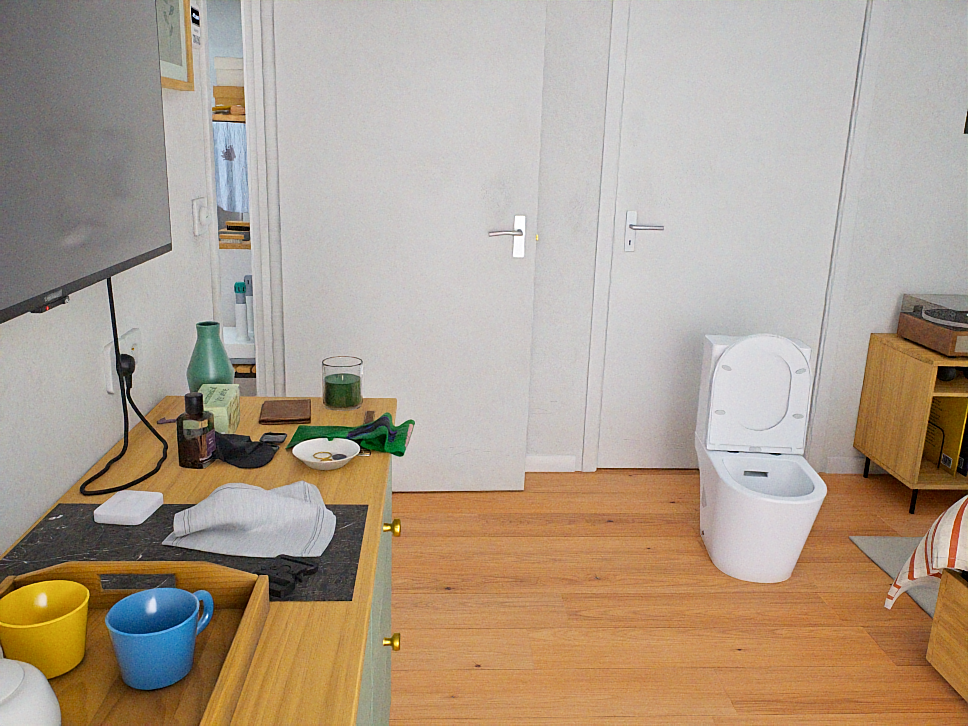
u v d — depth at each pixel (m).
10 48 0.895
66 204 1.038
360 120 2.837
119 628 0.794
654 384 3.420
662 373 3.409
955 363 2.975
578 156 3.151
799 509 2.420
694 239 3.272
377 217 2.928
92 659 0.816
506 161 2.918
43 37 0.971
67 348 1.220
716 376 2.728
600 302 3.292
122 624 0.799
